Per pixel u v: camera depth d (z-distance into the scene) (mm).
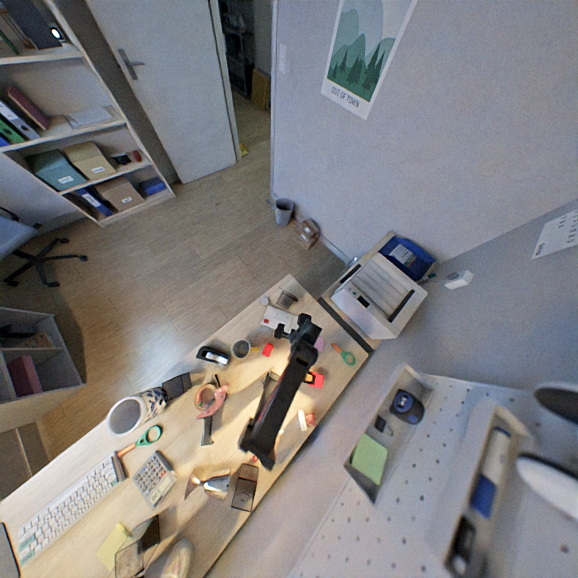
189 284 1647
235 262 1801
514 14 549
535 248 613
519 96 624
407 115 868
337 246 1897
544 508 213
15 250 1231
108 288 1548
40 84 1159
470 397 371
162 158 1929
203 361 765
